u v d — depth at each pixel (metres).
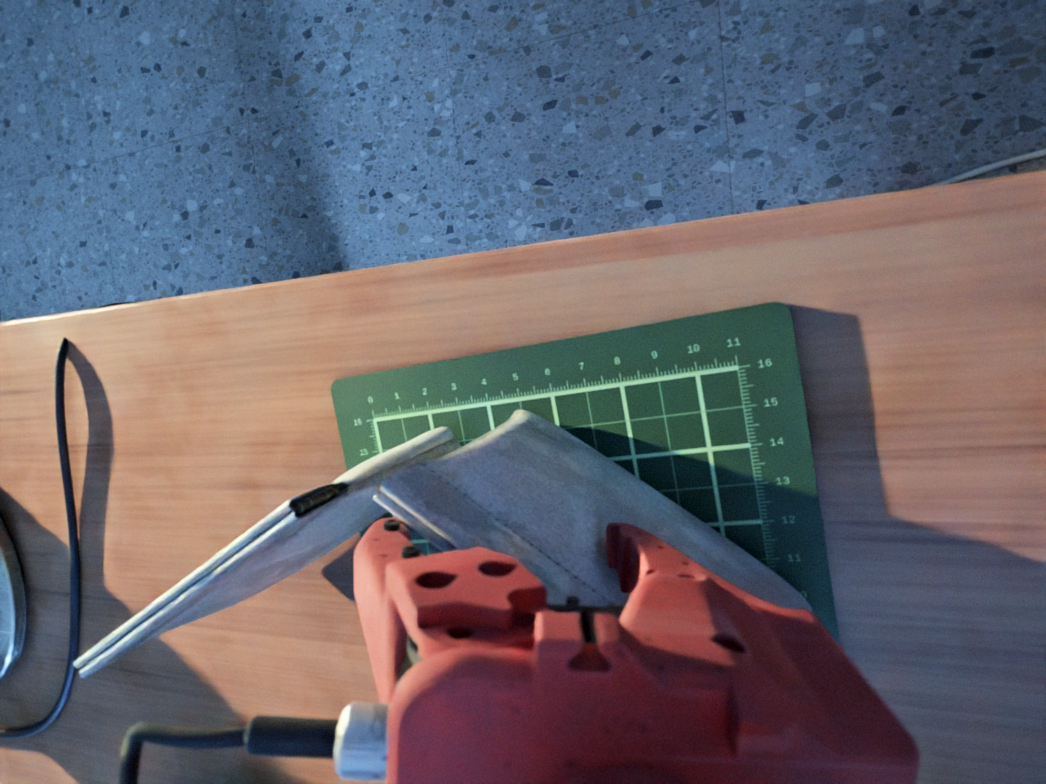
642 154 0.943
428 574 0.100
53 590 0.369
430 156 1.064
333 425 0.281
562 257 0.234
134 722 0.360
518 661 0.080
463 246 1.065
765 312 0.209
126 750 0.105
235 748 0.333
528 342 0.243
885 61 0.820
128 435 0.328
